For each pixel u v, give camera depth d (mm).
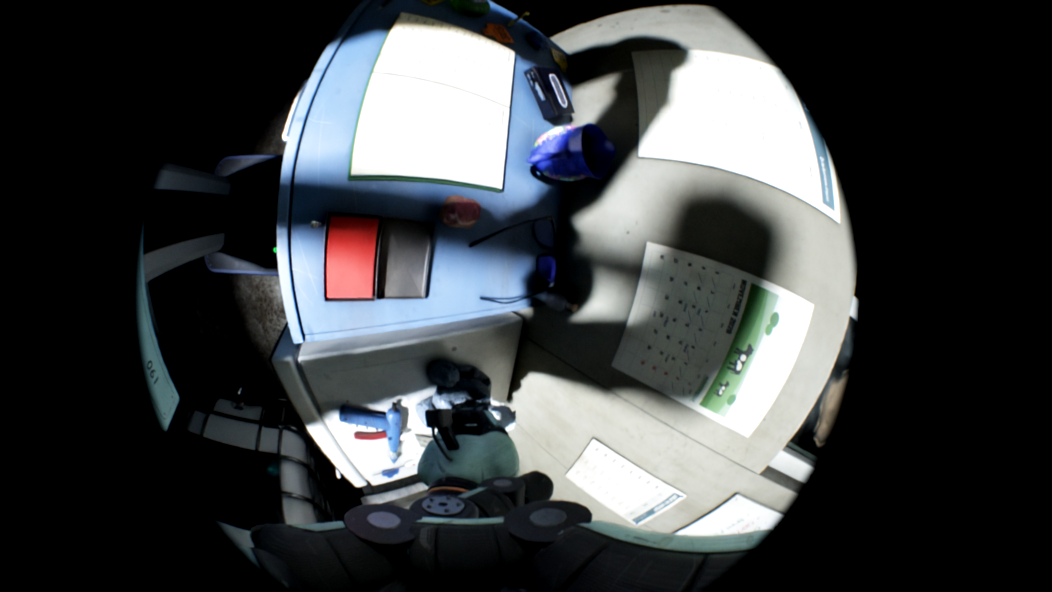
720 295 183
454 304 332
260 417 461
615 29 140
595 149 281
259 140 317
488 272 353
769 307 108
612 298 350
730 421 140
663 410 258
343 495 1159
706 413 184
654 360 278
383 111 157
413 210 244
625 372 323
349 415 286
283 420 570
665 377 259
